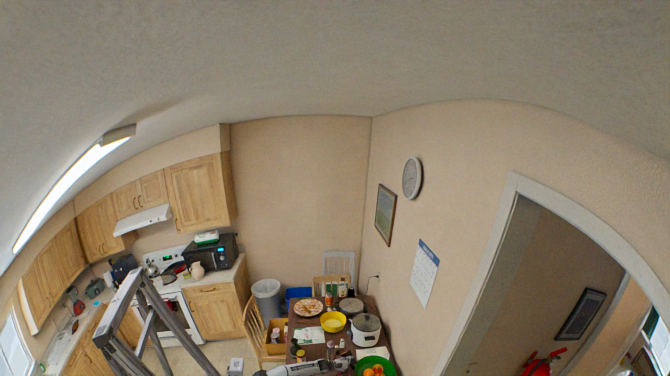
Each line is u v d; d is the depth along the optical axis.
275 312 2.966
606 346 1.648
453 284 0.994
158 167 1.460
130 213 1.697
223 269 2.366
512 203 0.553
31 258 0.630
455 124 0.680
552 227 0.613
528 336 1.050
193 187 1.744
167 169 1.514
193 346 1.212
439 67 0.283
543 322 0.984
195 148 1.455
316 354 1.859
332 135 1.836
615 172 0.135
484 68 0.174
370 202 2.223
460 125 0.653
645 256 0.169
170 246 2.407
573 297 0.871
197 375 2.577
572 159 0.269
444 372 1.147
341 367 1.580
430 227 1.123
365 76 0.504
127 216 1.720
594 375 1.832
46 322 1.359
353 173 2.170
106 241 1.804
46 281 1.101
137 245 2.255
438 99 0.676
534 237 0.650
